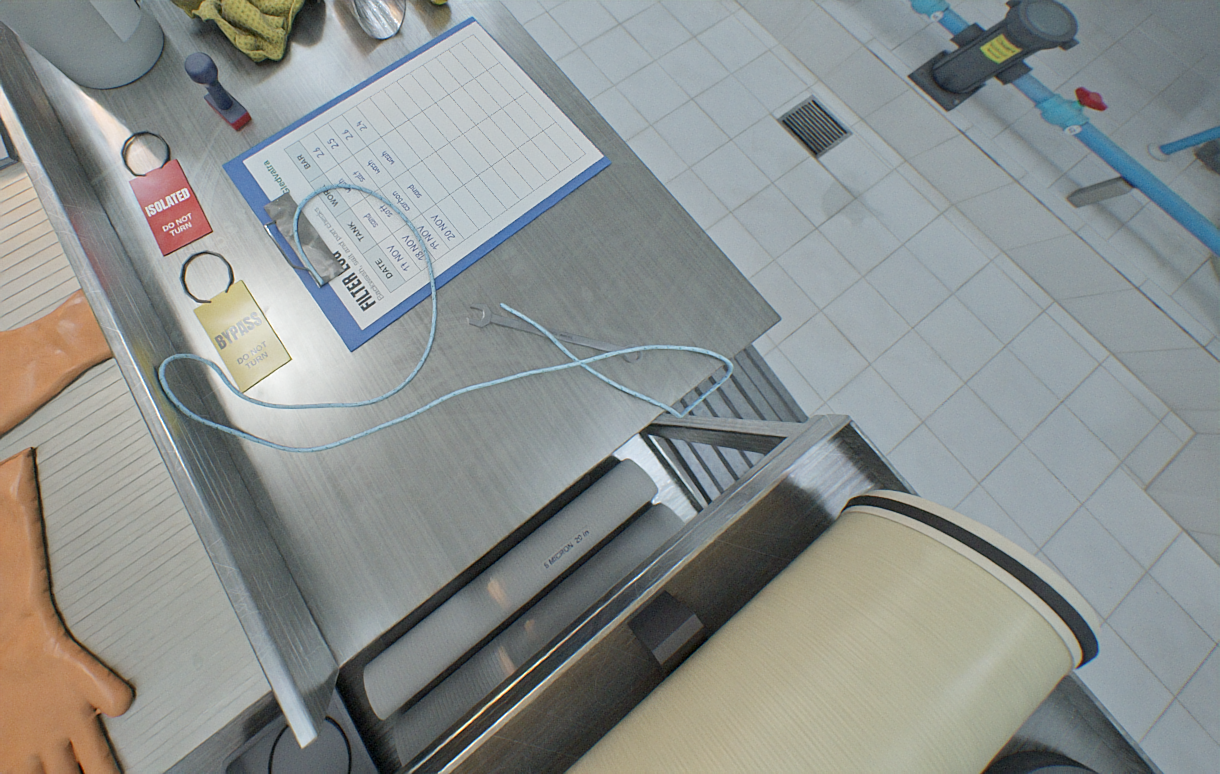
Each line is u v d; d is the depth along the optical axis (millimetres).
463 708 519
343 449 323
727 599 302
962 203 1324
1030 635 203
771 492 321
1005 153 1221
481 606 548
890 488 318
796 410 972
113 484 378
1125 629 1043
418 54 418
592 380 340
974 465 1138
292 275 359
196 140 392
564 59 1467
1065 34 1052
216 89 364
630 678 288
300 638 265
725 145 1387
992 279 1280
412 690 525
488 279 361
